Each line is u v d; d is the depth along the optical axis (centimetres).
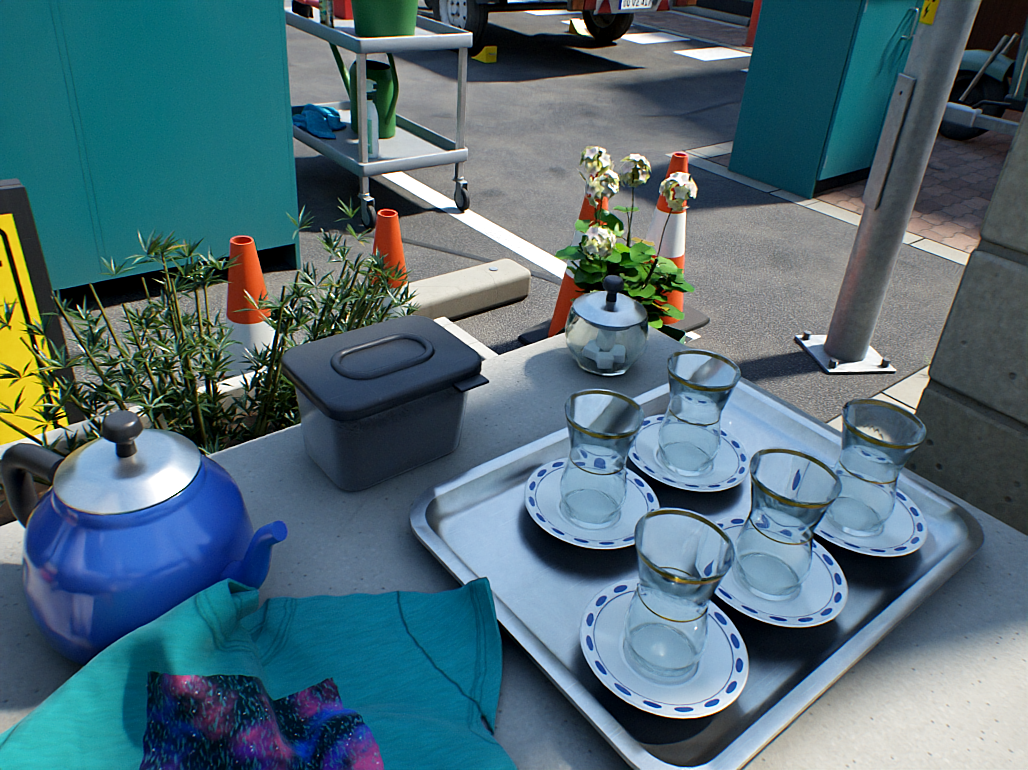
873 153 403.1
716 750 50.2
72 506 48.6
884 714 54.4
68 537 48.7
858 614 61.2
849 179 410.7
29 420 147.9
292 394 121.8
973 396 85.2
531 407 81.7
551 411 81.4
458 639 55.7
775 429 80.6
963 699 56.1
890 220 230.8
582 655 55.7
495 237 317.3
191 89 233.1
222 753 45.7
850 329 247.4
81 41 211.8
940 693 56.3
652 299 176.9
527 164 399.6
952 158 467.6
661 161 421.4
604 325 83.6
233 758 45.5
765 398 82.4
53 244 226.7
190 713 45.9
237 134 246.5
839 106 365.5
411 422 68.7
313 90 483.2
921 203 394.0
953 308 84.7
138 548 48.9
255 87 244.3
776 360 251.5
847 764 51.1
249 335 171.4
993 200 79.6
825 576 62.1
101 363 111.7
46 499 51.1
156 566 49.1
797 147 384.6
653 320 171.0
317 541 63.4
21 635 54.3
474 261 296.6
